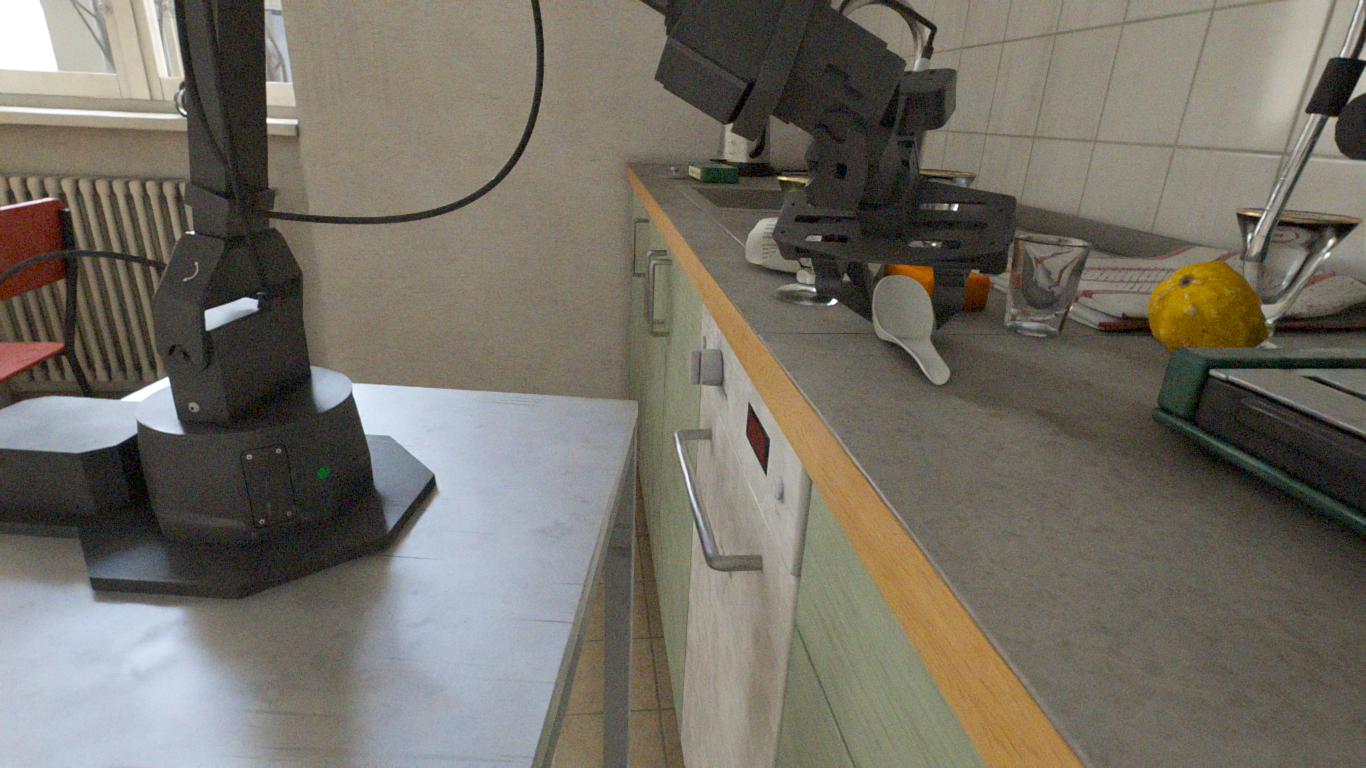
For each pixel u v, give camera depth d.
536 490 0.539
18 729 0.320
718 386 0.780
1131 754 0.189
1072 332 0.584
